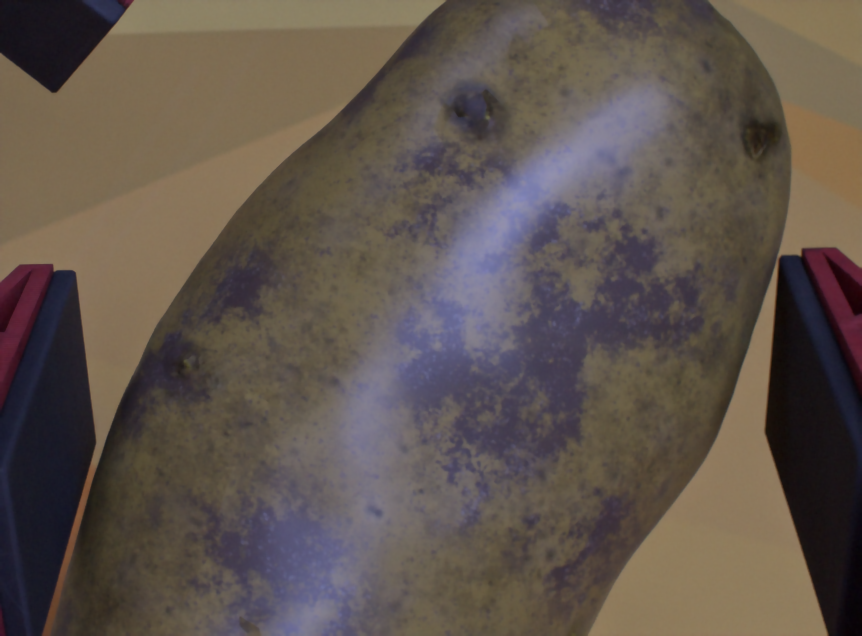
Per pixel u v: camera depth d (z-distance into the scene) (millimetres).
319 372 138
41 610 138
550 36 142
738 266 144
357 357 138
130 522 142
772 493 380
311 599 136
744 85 145
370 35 466
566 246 139
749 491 380
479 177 139
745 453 386
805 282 146
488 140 140
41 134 446
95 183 436
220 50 463
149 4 474
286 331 140
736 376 148
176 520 139
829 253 149
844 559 127
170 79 457
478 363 138
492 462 138
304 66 459
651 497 145
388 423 137
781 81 454
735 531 374
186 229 427
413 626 137
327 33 466
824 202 429
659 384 142
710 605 364
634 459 142
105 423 393
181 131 446
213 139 444
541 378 138
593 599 147
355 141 145
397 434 137
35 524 137
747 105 145
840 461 128
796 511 144
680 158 140
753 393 396
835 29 466
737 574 368
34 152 442
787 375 148
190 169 438
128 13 472
